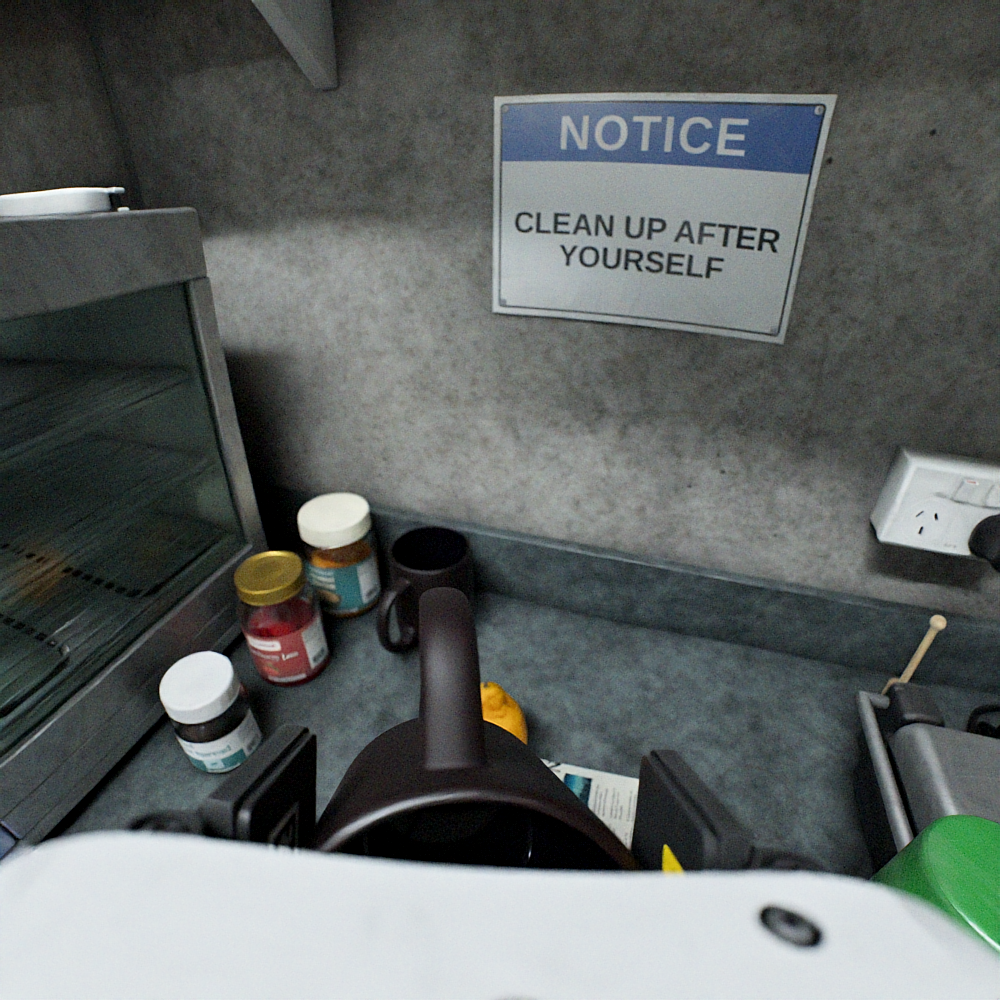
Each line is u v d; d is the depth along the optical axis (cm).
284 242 47.4
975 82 27.1
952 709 43.7
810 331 37.2
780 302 36.7
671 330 40.9
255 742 40.4
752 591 48.4
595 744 42.8
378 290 47.2
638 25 30.8
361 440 56.5
